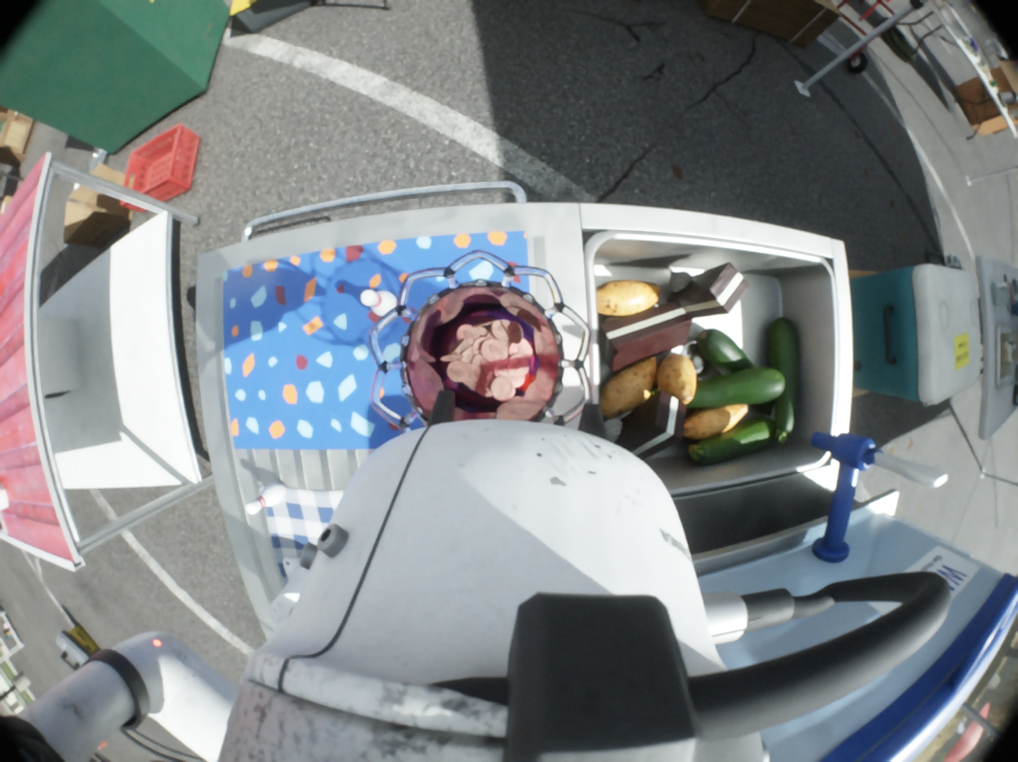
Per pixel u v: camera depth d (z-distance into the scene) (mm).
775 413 476
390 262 363
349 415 378
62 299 909
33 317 393
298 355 369
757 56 1100
